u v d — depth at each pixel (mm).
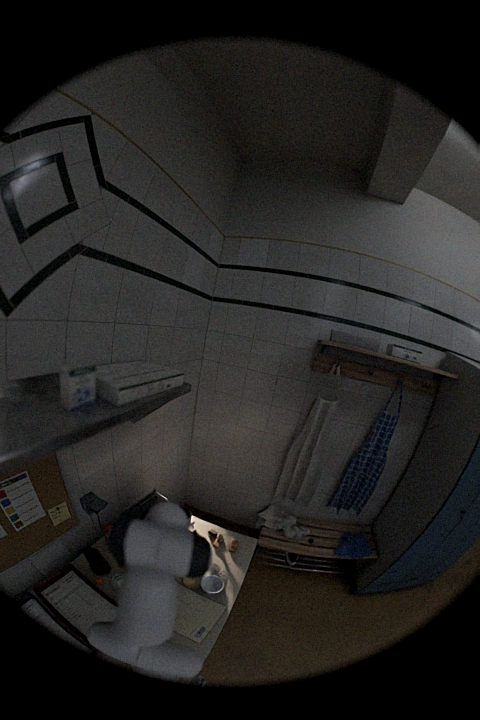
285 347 1287
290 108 564
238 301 1348
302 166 1087
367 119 437
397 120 260
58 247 380
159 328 939
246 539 806
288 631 489
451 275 849
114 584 385
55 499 439
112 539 251
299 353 1263
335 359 1169
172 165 644
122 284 660
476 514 391
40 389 420
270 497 1411
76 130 204
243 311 1345
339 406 1212
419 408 1028
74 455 558
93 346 604
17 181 165
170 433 1230
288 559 1050
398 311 1035
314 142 830
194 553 276
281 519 1199
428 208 813
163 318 950
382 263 1031
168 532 309
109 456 738
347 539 973
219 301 1387
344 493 1186
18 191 186
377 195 942
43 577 248
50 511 404
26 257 300
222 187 1102
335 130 647
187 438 1488
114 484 771
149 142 468
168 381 662
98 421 382
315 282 1187
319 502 1294
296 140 860
